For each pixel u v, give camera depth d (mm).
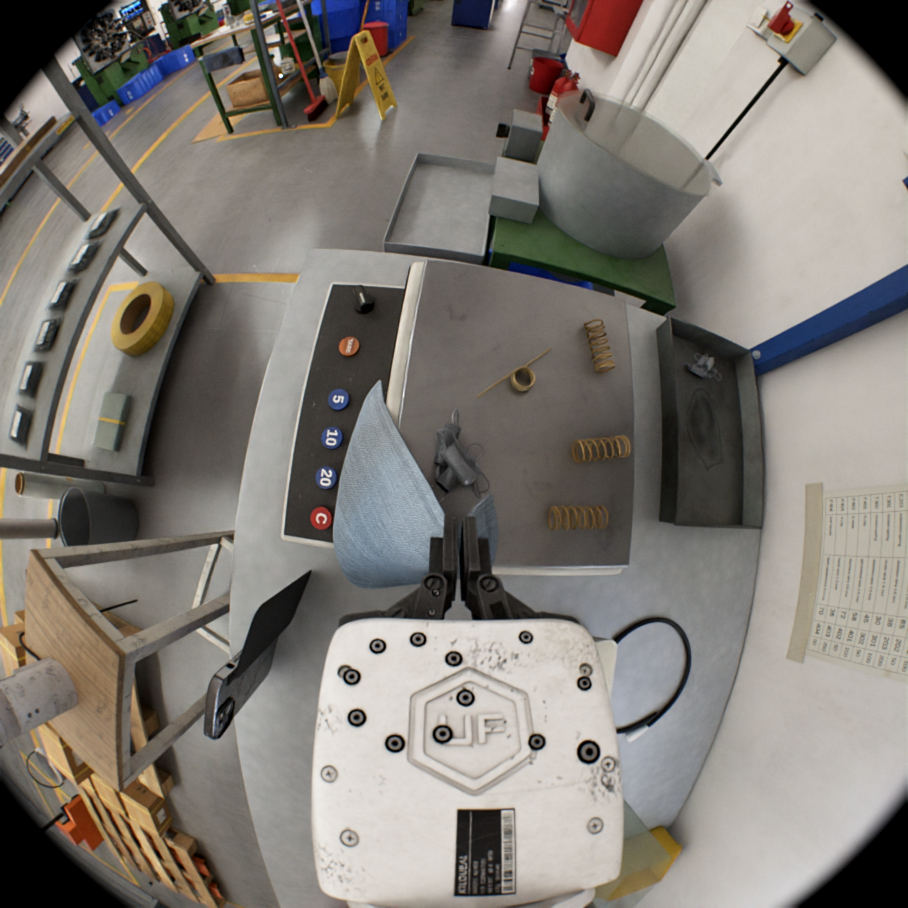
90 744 194
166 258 1176
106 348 1065
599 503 273
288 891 205
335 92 1436
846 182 183
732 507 414
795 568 335
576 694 87
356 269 403
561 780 62
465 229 610
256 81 1037
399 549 222
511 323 290
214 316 1163
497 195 488
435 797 58
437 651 99
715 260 561
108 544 451
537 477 270
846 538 254
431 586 141
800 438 365
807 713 214
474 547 159
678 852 229
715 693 364
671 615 377
